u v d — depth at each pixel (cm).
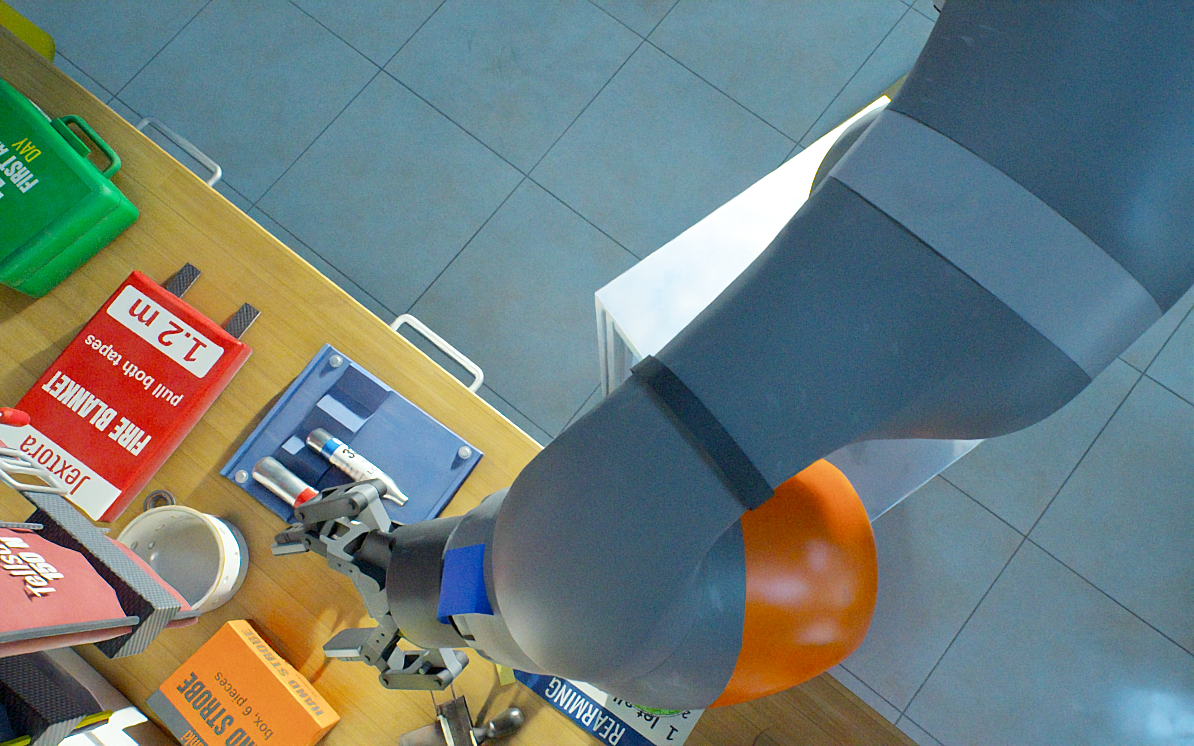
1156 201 30.3
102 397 99.9
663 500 33.0
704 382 33.6
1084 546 184.9
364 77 213.1
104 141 111.4
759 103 209.1
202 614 98.3
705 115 208.8
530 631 36.4
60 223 100.9
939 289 31.6
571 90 211.1
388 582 49.4
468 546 44.5
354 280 201.8
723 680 36.7
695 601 34.5
